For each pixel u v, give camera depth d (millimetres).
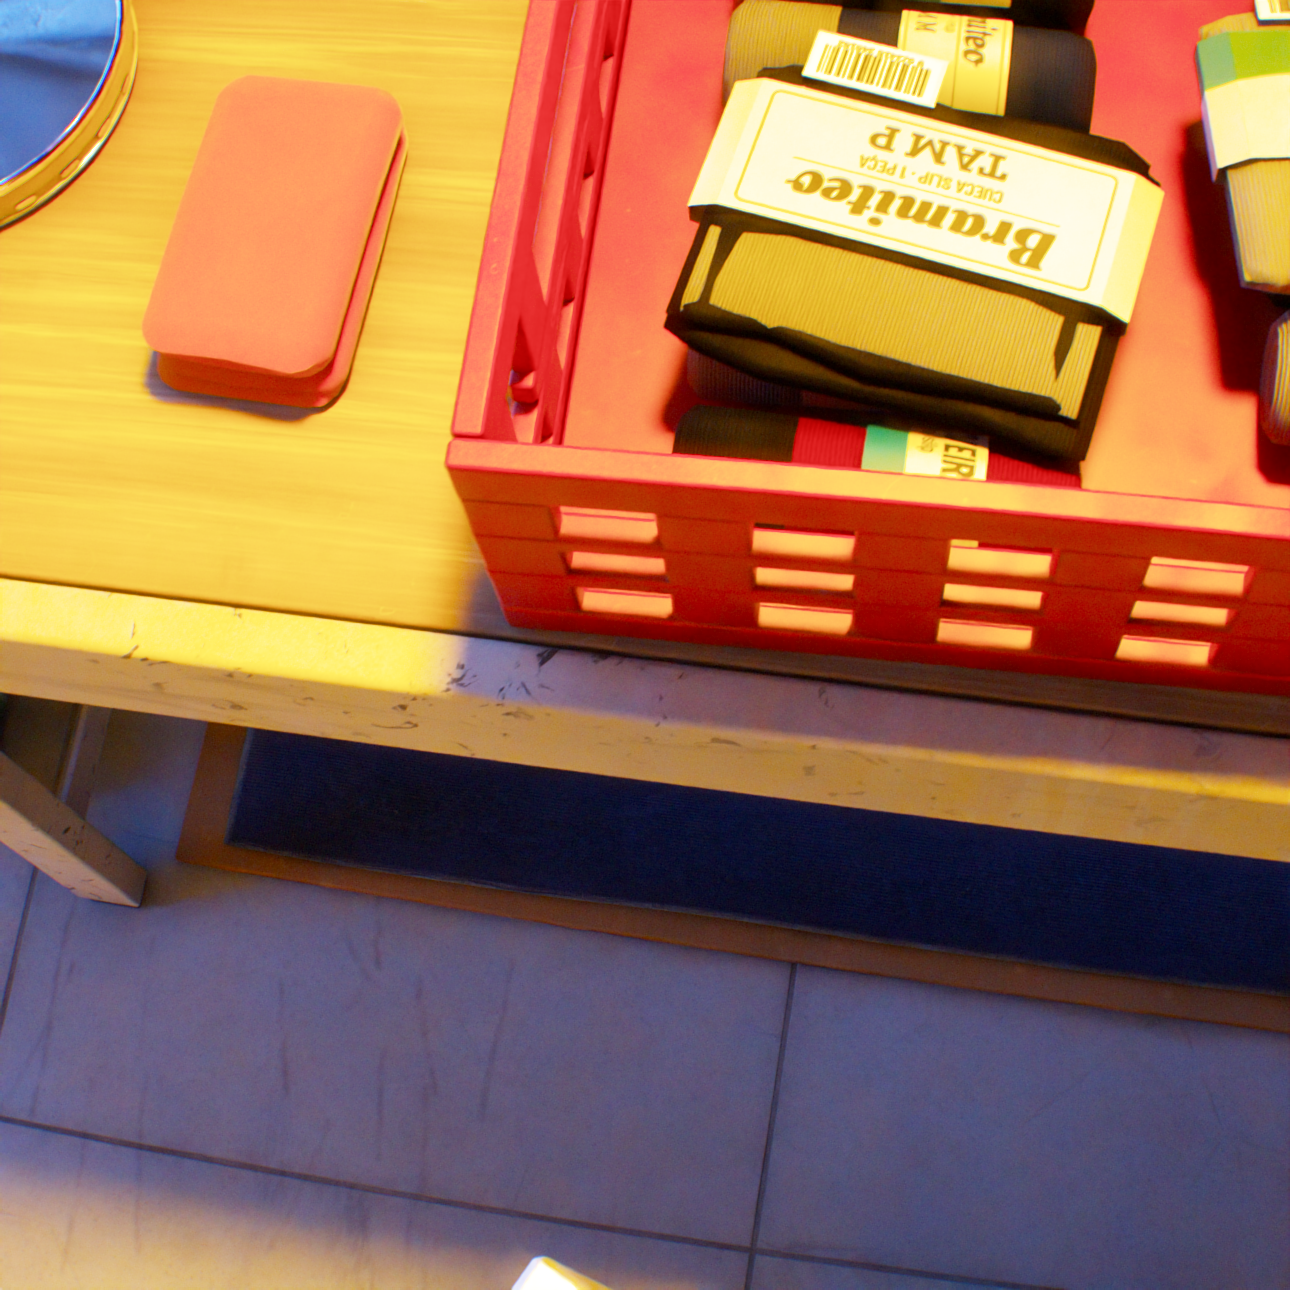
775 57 612
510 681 598
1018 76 603
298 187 630
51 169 657
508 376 528
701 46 659
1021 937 1109
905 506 490
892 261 564
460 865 1146
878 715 586
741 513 505
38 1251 1104
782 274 564
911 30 608
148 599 617
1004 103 606
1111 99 641
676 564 543
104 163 674
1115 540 492
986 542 503
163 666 615
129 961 1157
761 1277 1071
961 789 603
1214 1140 1076
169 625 613
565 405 618
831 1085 1104
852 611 563
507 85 670
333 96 640
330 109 638
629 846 1139
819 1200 1083
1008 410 554
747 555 532
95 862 1080
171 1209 1107
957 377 551
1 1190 1117
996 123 578
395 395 634
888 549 516
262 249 622
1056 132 575
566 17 559
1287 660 552
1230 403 601
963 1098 1095
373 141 634
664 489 498
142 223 664
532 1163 1102
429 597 610
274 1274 1091
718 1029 1119
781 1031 1116
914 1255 1069
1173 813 593
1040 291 558
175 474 631
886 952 1119
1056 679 586
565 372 616
